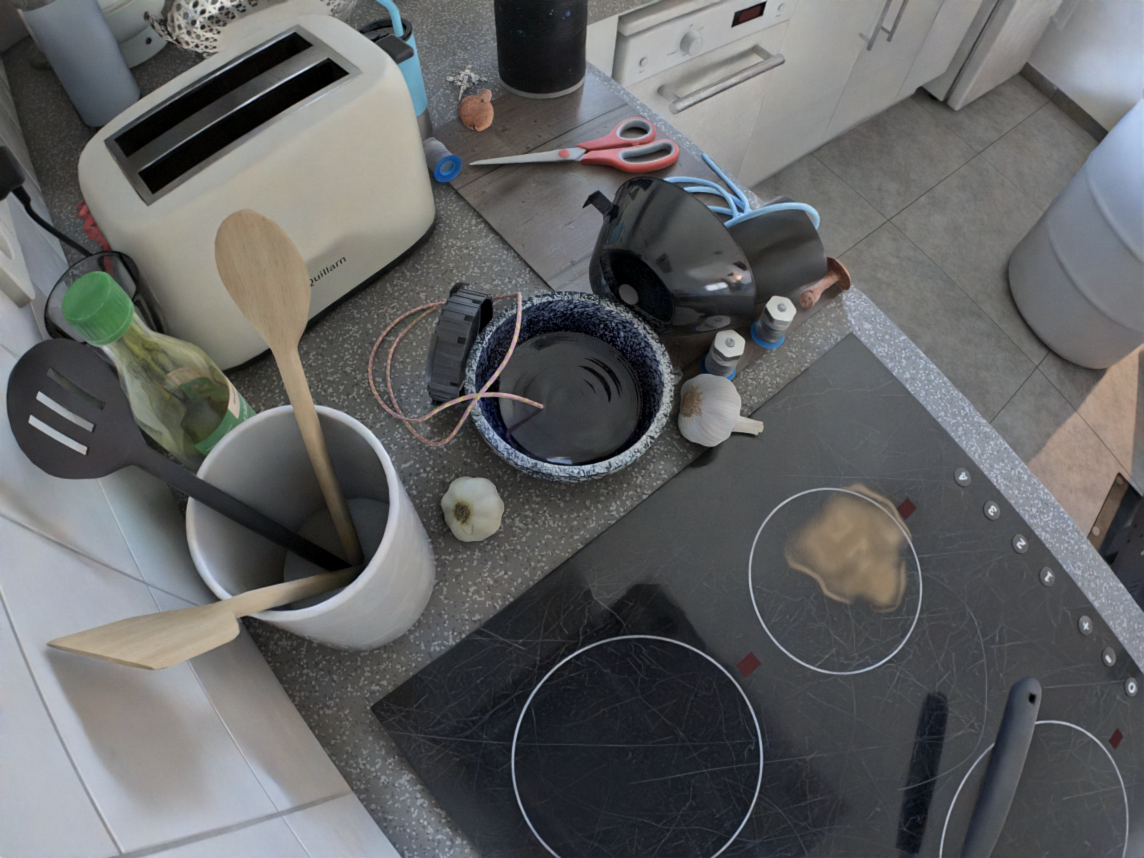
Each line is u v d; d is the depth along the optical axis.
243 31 0.754
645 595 0.506
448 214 0.644
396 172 0.524
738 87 1.237
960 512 0.538
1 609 0.195
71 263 0.617
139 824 0.192
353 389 0.569
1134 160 1.200
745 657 0.490
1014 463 0.565
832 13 1.244
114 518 0.366
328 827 0.355
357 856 0.360
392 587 0.395
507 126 0.690
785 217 0.544
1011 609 0.506
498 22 0.643
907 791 0.451
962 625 0.501
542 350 0.575
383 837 0.430
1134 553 1.321
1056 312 1.593
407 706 0.469
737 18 1.041
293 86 0.463
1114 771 0.450
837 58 1.422
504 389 0.560
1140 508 1.432
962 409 0.584
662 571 0.513
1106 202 1.315
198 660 0.353
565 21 0.624
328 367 0.576
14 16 0.752
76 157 0.679
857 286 1.750
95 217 0.426
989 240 1.854
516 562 0.519
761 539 0.525
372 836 0.411
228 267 0.297
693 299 0.503
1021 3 1.597
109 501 0.372
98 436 0.291
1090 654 0.491
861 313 0.618
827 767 0.459
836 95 1.581
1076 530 0.541
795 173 1.902
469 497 0.497
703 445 0.560
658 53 1.000
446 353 0.492
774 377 0.587
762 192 1.863
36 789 0.154
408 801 0.449
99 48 0.594
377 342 0.583
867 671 0.487
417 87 0.611
